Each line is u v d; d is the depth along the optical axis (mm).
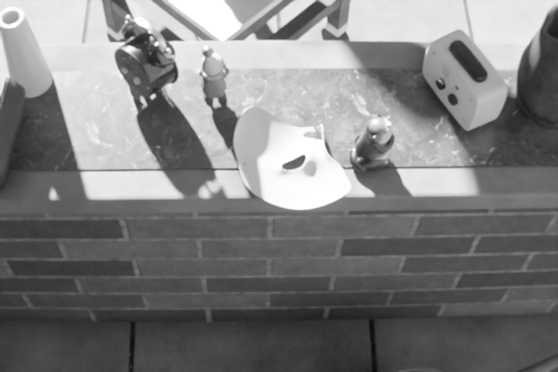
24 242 1425
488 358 1728
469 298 1682
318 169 1260
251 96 1332
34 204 1250
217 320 1744
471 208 1293
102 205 1257
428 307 1715
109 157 1274
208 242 1437
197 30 1682
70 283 1573
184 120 1308
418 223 1398
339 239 1440
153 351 1719
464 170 1281
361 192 1259
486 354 1732
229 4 1679
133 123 1303
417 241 1455
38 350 1711
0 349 1709
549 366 1505
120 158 1274
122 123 1303
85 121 1303
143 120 1306
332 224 1392
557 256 1527
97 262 1497
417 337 1747
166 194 1249
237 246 1453
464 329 1757
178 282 1576
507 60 1382
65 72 1346
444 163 1283
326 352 1728
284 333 1746
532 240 1466
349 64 1368
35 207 1258
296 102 1328
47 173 1261
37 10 2133
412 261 1523
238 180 1263
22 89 1249
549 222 1409
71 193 1246
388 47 1387
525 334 1754
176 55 1369
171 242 1434
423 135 1306
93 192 1248
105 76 1344
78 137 1289
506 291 1659
